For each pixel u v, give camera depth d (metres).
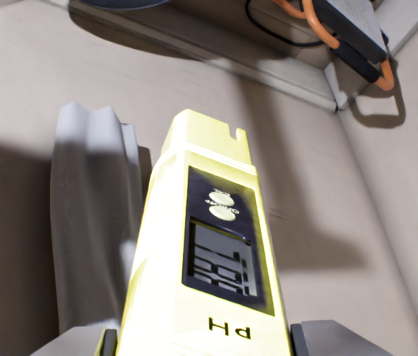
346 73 1.624
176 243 0.142
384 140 1.496
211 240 0.155
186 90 1.361
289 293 1.148
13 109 1.072
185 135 0.215
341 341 0.125
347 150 1.555
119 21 1.365
